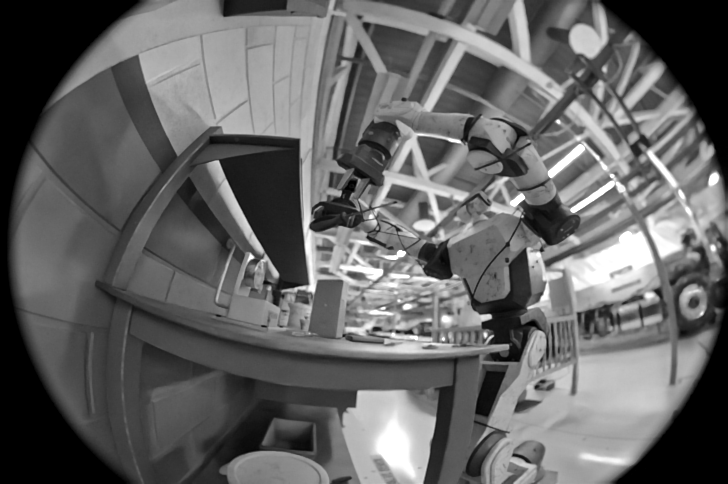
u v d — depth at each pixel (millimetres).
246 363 208
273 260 1132
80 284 106
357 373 238
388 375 244
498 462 173
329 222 428
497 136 295
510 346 420
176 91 196
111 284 158
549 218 386
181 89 205
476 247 532
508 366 363
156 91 151
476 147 316
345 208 485
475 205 605
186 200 382
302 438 623
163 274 334
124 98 97
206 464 251
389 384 238
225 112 398
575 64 790
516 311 456
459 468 163
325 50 839
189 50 147
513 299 432
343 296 495
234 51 263
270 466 241
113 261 173
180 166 286
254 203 600
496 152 301
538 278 460
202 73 230
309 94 1028
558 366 1132
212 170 457
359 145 412
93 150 91
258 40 306
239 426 604
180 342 190
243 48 282
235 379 749
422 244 790
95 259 141
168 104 198
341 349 217
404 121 388
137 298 175
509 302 444
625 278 4429
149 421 155
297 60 617
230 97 377
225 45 220
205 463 250
